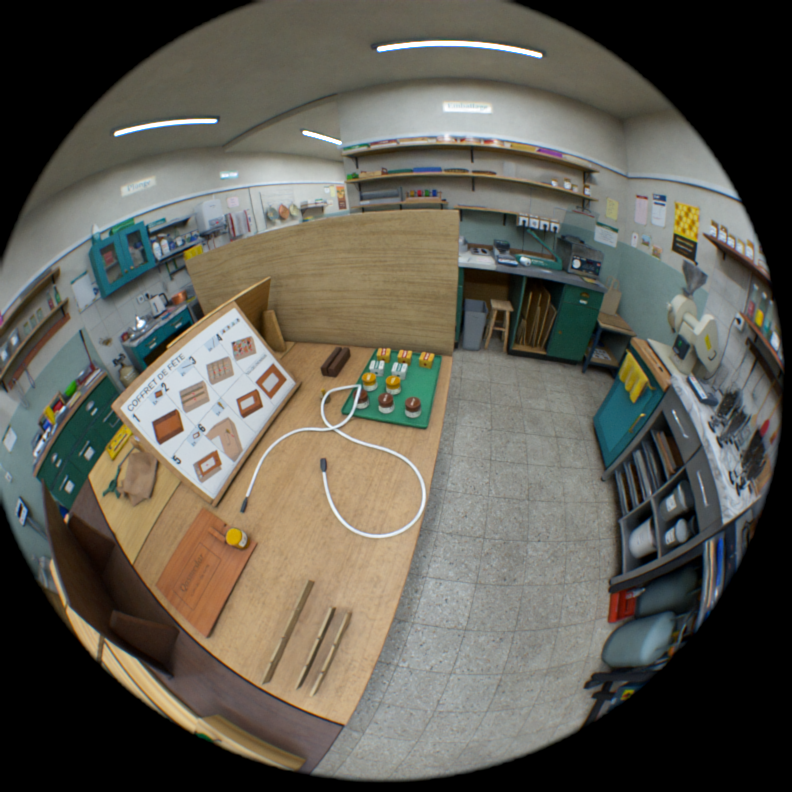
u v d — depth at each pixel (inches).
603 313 67.10
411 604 32.64
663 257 34.17
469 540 41.32
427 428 23.25
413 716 12.13
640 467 30.62
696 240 16.29
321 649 9.02
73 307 32.81
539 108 35.46
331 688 6.45
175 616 8.22
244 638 8.72
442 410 24.82
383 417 24.62
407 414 24.06
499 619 27.12
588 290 58.07
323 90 45.23
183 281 82.49
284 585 12.73
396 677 20.45
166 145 37.91
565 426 58.92
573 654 14.47
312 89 42.72
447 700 14.65
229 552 14.06
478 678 17.69
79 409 32.22
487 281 91.22
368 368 31.00
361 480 19.61
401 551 14.78
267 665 7.26
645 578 14.51
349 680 7.12
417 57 26.02
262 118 56.09
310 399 27.75
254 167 96.04
